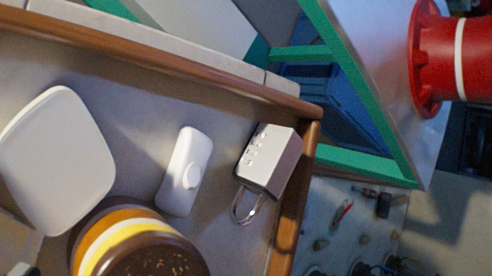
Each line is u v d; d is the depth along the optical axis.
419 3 0.524
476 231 1.340
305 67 1.427
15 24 0.161
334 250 1.282
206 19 1.008
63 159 0.183
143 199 0.251
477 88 0.462
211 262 0.294
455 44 0.475
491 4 1.911
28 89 0.191
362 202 1.359
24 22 0.164
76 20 0.212
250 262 0.322
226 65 0.290
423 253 1.567
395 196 1.547
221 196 0.293
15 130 0.163
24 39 0.185
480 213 1.339
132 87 0.237
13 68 0.183
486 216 1.308
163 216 0.262
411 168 0.599
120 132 0.235
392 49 0.489
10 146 0.162
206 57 0.278
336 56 0.473
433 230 1.545
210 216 0.289
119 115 0.233
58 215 0.184
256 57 1.261
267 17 1.461
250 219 0.263
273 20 1.482
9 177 0.163
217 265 0.299
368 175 0.760
